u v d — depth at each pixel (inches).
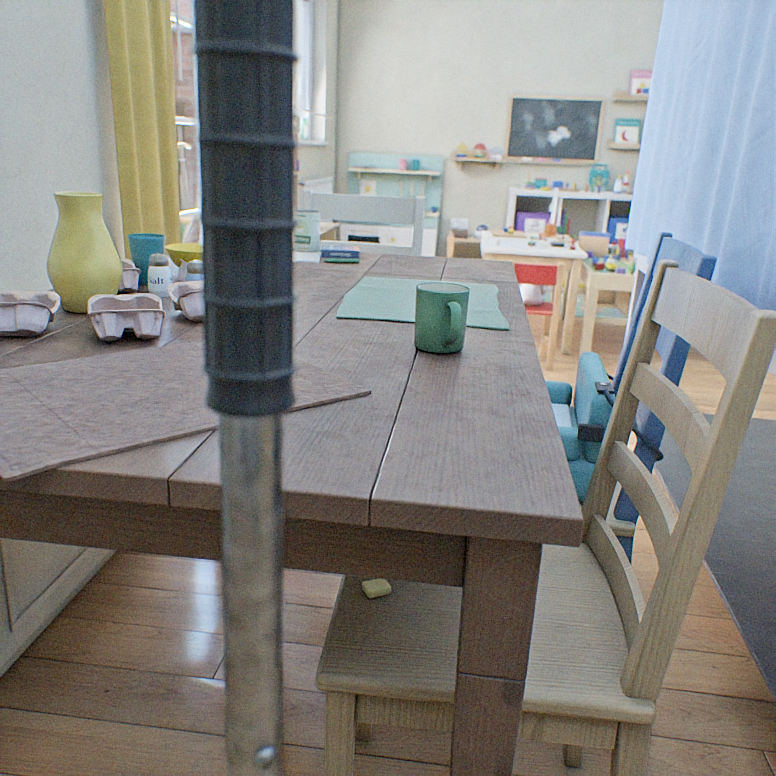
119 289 53.41
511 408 33.61
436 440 29.51
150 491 25.39
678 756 52.55
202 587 69.55
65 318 46.07
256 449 13.91
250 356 13.12
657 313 40.30
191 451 27.43
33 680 56.93
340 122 235.27
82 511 28.80
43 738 51.60
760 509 70.67
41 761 49.74
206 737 52.24
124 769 49.36
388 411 32.52
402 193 238.33
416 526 24.52
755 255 50.62
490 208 237.62
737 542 64.32
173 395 32.69
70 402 31.27
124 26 87.43
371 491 25.02
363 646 35.24
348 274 66.59
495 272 71.48
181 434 28.59
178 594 68.32
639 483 39.12
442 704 33.91
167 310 49.52
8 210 74.82
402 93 230.29
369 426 30.67
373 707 34.32
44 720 53.16
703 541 30.16
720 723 55.83
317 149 212.16
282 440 14.39
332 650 34.87
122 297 43.47
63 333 42.66
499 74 225.17
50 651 60.13
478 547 25.66
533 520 23.92
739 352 28.39
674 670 61.30
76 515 28.89
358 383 36.17
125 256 95.10
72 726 52.73
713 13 64.44
